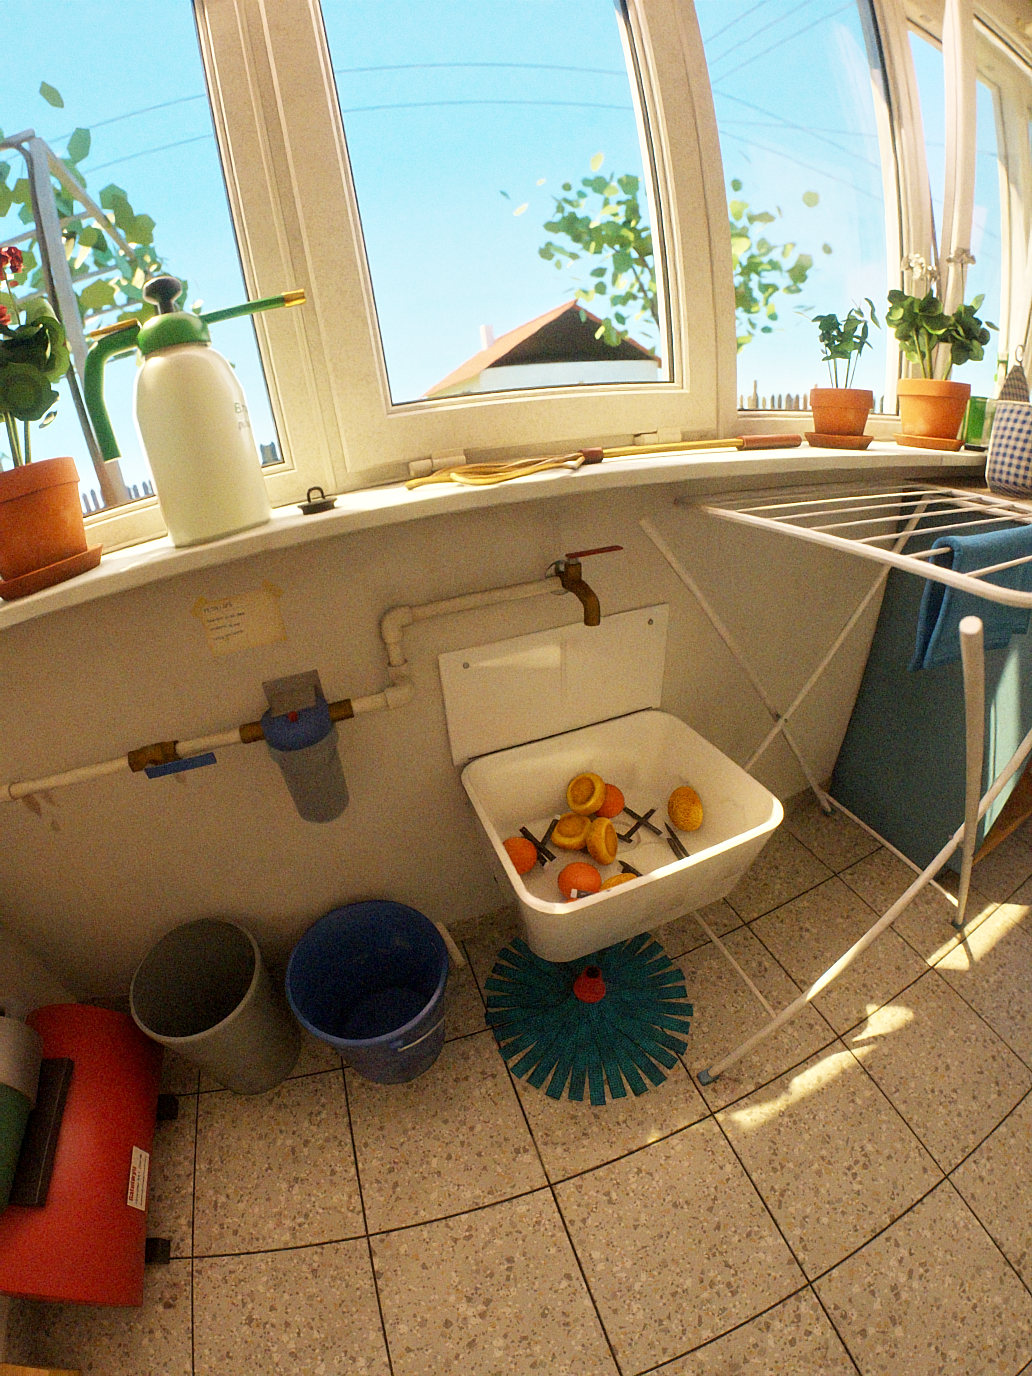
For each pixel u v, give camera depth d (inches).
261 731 24.56
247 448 18.96
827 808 42.19
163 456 17.56
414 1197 23.86
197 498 18.36
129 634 23.80
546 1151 25.09
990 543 13.14
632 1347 14.37
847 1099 21.94
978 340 20.57
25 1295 13.58
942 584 14.45
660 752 32.61
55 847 28.65
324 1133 28.10
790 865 39.38
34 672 23.44
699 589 26.70
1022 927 25.52
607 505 25.82
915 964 27.51
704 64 17.13
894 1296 11.55
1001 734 25.12
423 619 26.84
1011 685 23.88
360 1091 30.57
